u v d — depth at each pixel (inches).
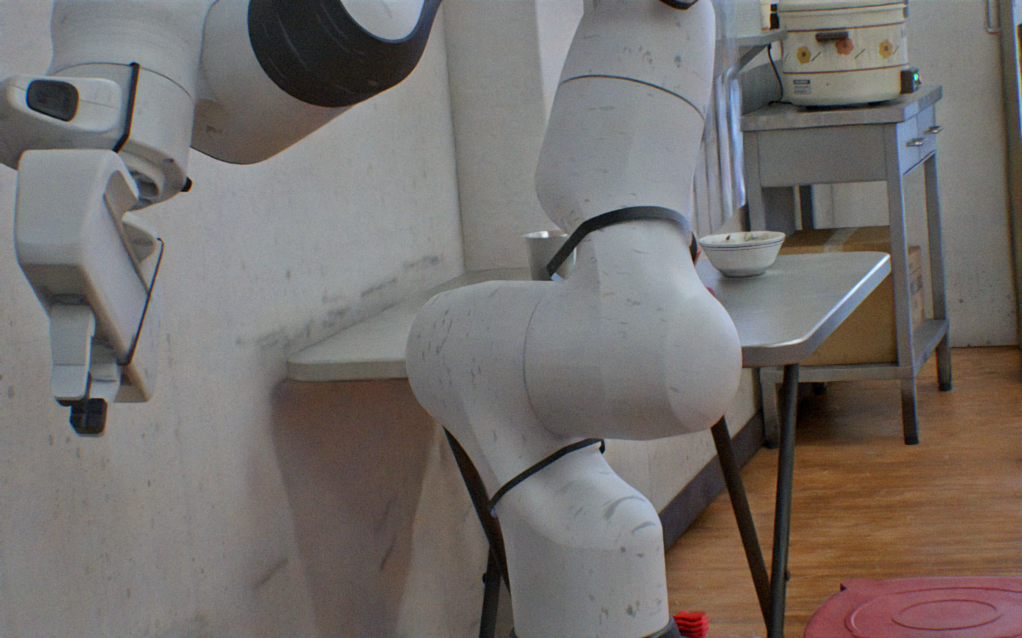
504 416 66.07
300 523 121.75
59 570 97.21
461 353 66.41
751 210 225.32
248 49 53.68
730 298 125.04
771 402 227.65
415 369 67.71
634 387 63.47
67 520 98.09
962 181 270.73
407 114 139.57
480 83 146.48
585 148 66.75
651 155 66.71
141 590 104.25
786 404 131.69
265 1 52.87
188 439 109.58
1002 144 268.82
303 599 121.65
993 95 268.25
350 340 121.71
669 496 195.46
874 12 221.26
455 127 147.35
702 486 205.55
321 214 126.26
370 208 133.20
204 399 111.43
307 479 122.90
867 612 104.17
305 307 123.65
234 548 113.87
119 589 102.25
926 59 269.71
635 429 64.42
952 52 268.78
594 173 66.36
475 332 66.29
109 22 53.01
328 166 127.48
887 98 223.52
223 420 113.36
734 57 210.44
